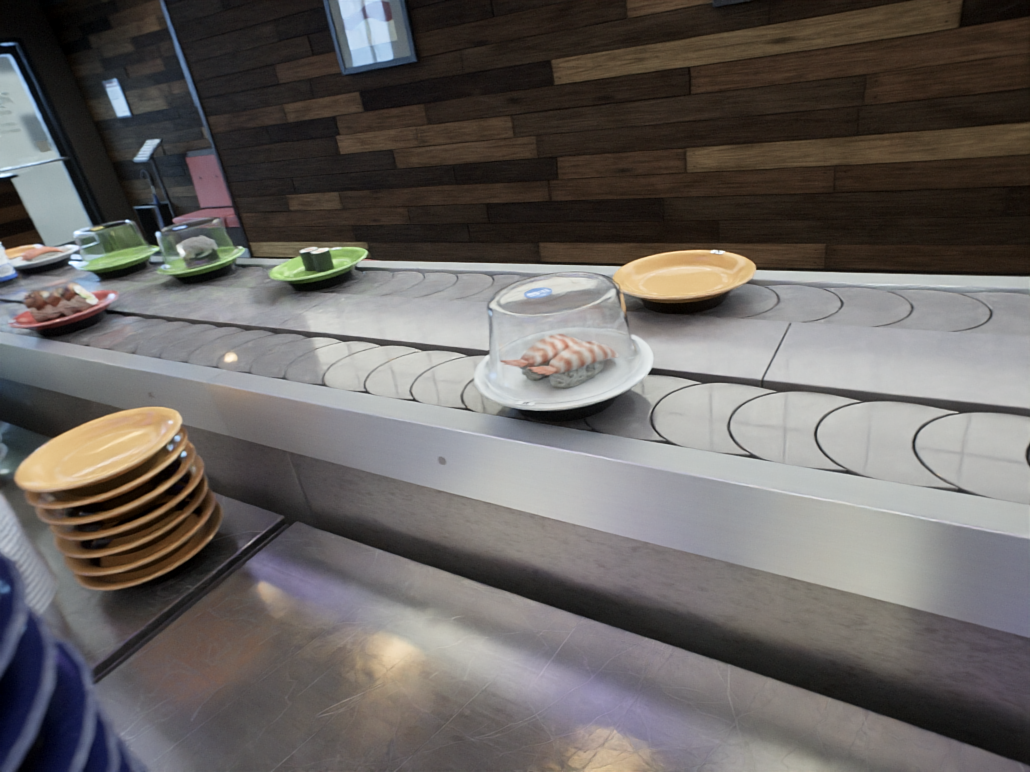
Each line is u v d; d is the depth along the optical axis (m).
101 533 0.609
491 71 2.933
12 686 0.167
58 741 0.173
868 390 0.482
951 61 2.106
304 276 0.929
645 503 0.460
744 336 0.595
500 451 0.512
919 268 2.431
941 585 0.373
